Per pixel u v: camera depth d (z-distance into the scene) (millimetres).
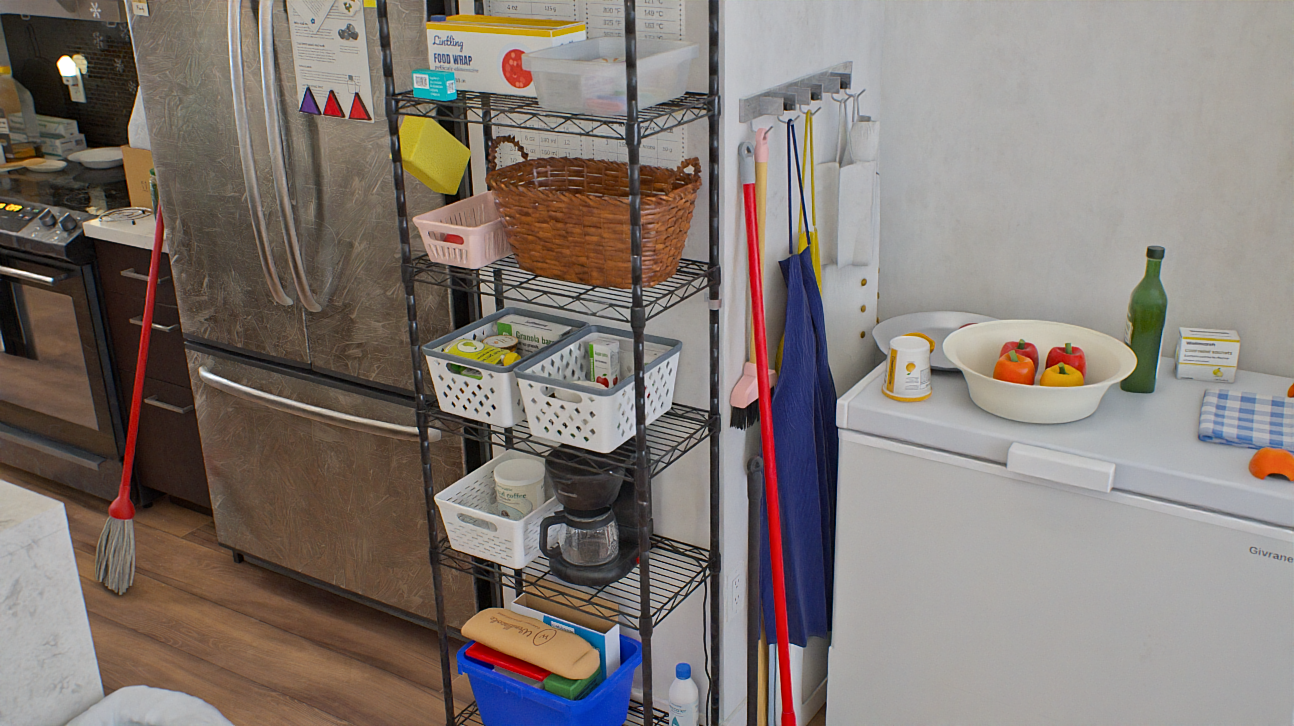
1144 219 2642
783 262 2522
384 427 2891
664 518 2645
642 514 2277
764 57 2345
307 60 2701
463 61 2292
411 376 2857
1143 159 2604
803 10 2446
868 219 2669
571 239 2198
